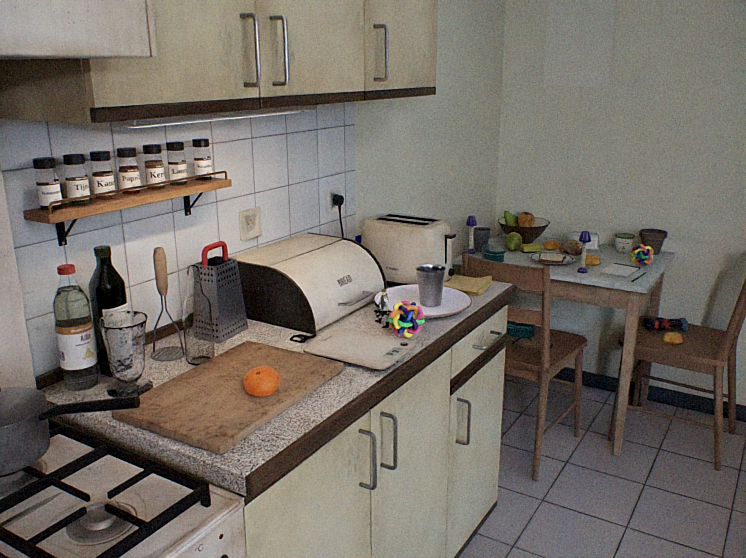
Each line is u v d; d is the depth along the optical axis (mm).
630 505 2533
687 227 3047
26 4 818
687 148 2968
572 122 3193
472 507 2128
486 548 2312
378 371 1515
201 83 1280
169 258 1701
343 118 2242
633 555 2276
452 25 2794
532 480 2689
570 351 2740
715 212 2973
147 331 1676
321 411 1341
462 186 3111
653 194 3087
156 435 1258
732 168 2897
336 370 1492
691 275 3089
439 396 1782
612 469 2759
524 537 2366
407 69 1910
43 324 1436
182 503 1067
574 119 3185
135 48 956
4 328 1308
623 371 2749
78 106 1116
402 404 1606
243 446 1220
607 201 3200
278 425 1290
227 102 1343
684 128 2954
